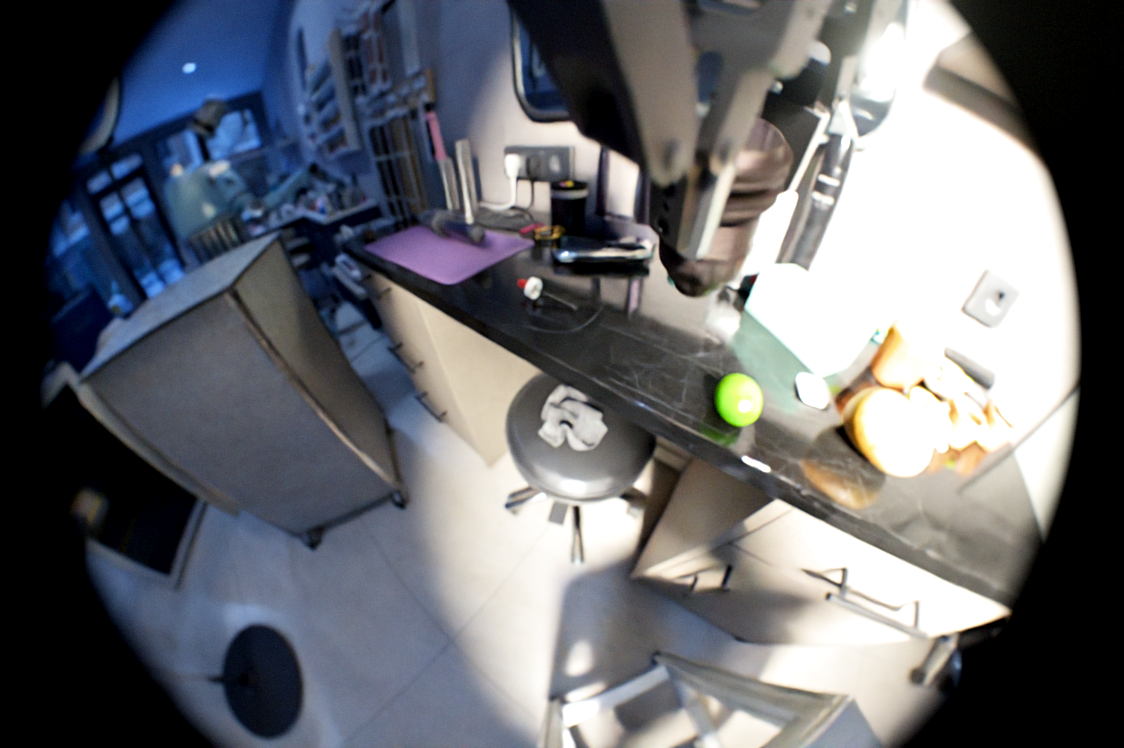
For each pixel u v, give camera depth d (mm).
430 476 949
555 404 553
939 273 242
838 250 356
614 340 289
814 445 183
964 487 115
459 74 599
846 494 148
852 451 173
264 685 305
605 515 851
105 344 204
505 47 488
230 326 328
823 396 210
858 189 287
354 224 1284
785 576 249
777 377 243
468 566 727
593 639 579
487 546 776
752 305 323
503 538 797
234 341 343
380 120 865
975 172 134
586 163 571
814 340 240
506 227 587
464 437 917
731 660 487
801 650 452
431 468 974
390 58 687
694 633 563
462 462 998
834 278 382
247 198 738
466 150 614
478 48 521
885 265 309
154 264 422
